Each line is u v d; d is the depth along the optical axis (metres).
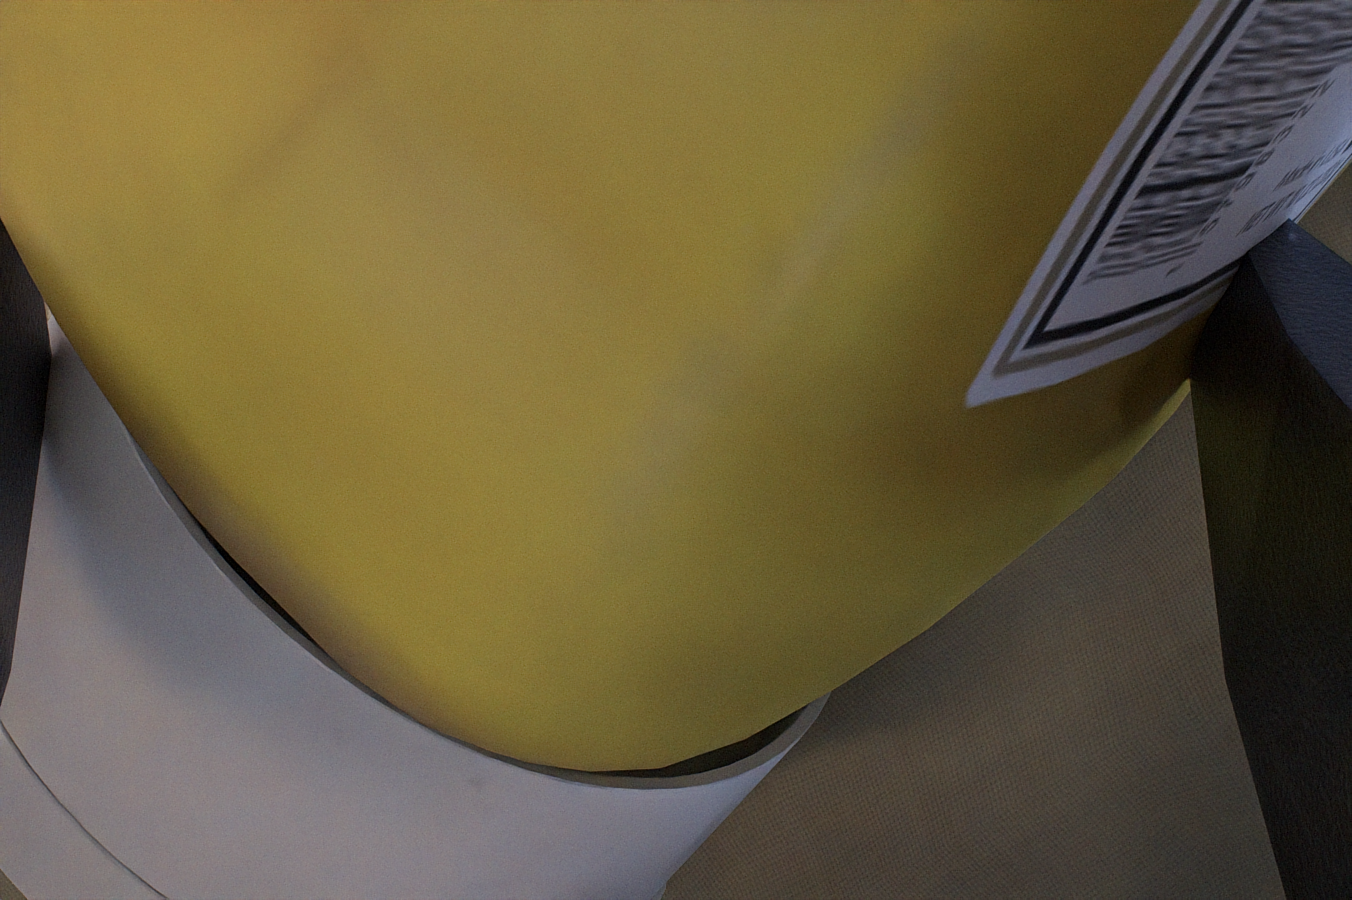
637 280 0.090
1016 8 0.084
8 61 0.103
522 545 0.096
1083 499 0.124
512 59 0.088
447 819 0.123
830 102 0.086
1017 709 0.156
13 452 0.121
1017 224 0.094
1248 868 0.152
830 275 0.090
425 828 0.123
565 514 0.094
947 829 0.157
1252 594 0.118
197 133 0.094
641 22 0.086
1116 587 0.154
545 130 0.089
